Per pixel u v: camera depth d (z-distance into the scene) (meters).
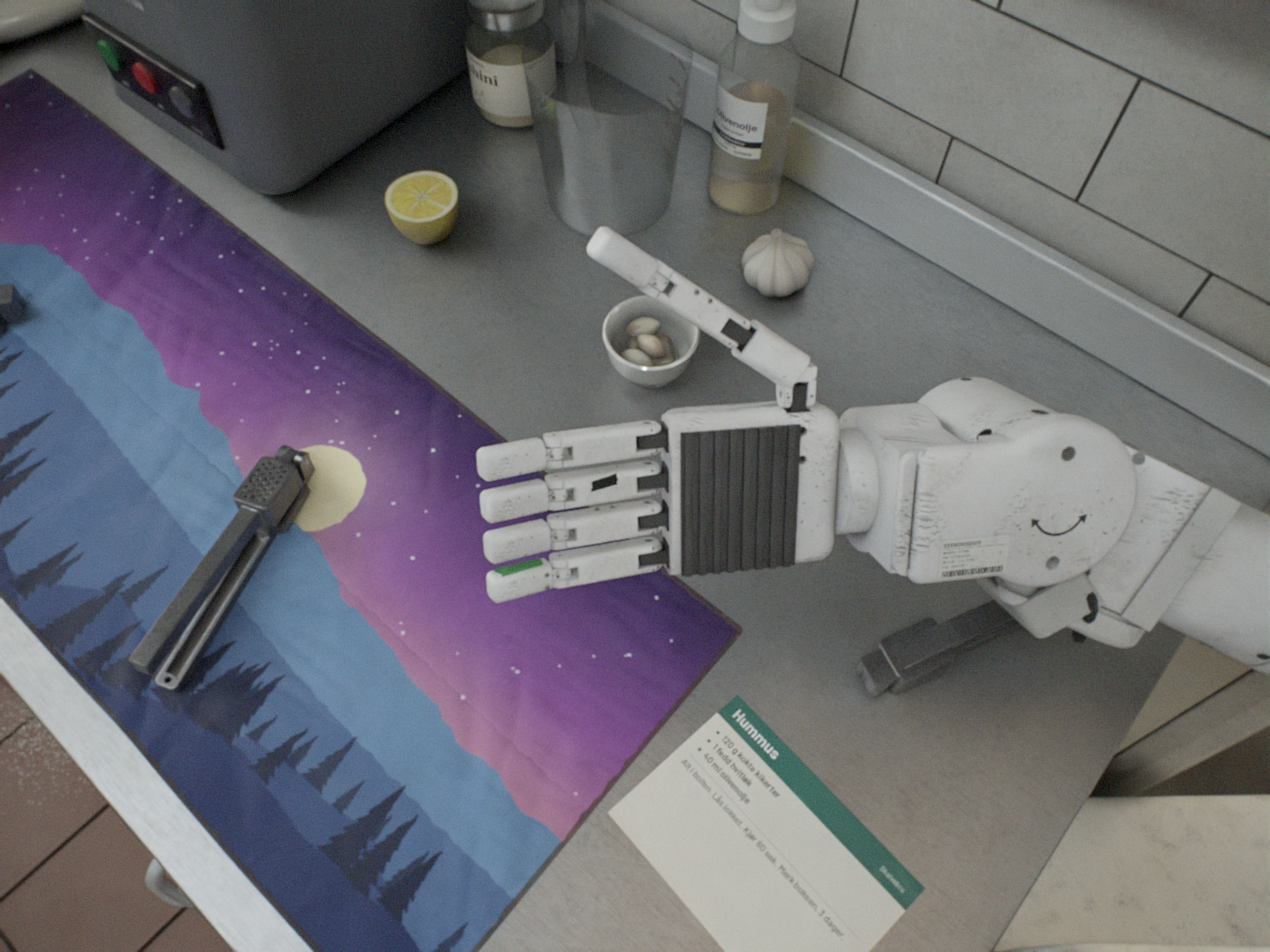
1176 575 0.485
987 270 0.752
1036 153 0.675
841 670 0.607
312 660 0.604
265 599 0.625
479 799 0.562
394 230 0.796
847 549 0.650
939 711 0.594
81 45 0.915
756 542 0.467
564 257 0.783
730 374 0.725
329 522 0.654
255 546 0.641
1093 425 0.436
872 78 0.727
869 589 0.635
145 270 0.769
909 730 0.587
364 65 0.784
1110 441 0.437
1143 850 1.051
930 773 0.574
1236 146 0.582
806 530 0.474
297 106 0.752
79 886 1.367
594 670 0.604
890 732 0.587
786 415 0.457
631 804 0.562
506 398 0.711
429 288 0.765
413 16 0.798
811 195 0.824
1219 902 1.025
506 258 0.782
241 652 0.607
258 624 0.616
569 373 0.723
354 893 0.536
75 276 0.758
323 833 0.552
